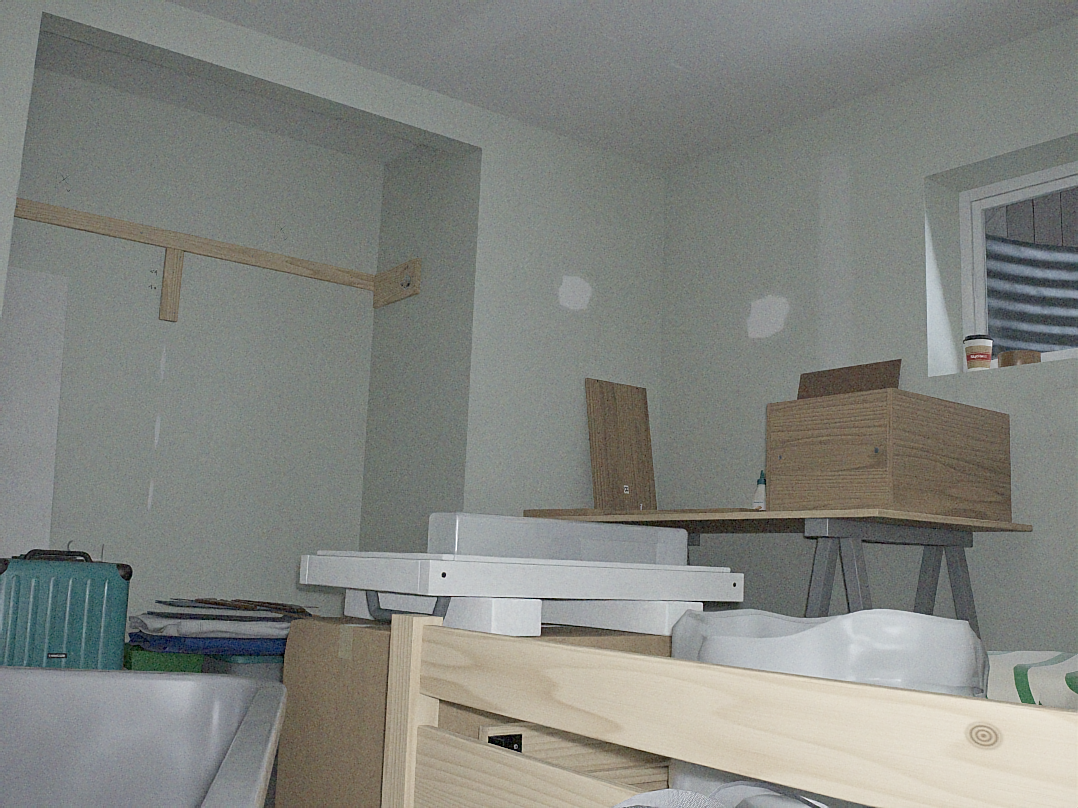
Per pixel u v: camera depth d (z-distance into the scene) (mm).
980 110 3227
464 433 3671
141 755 589
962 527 2813
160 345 3784
